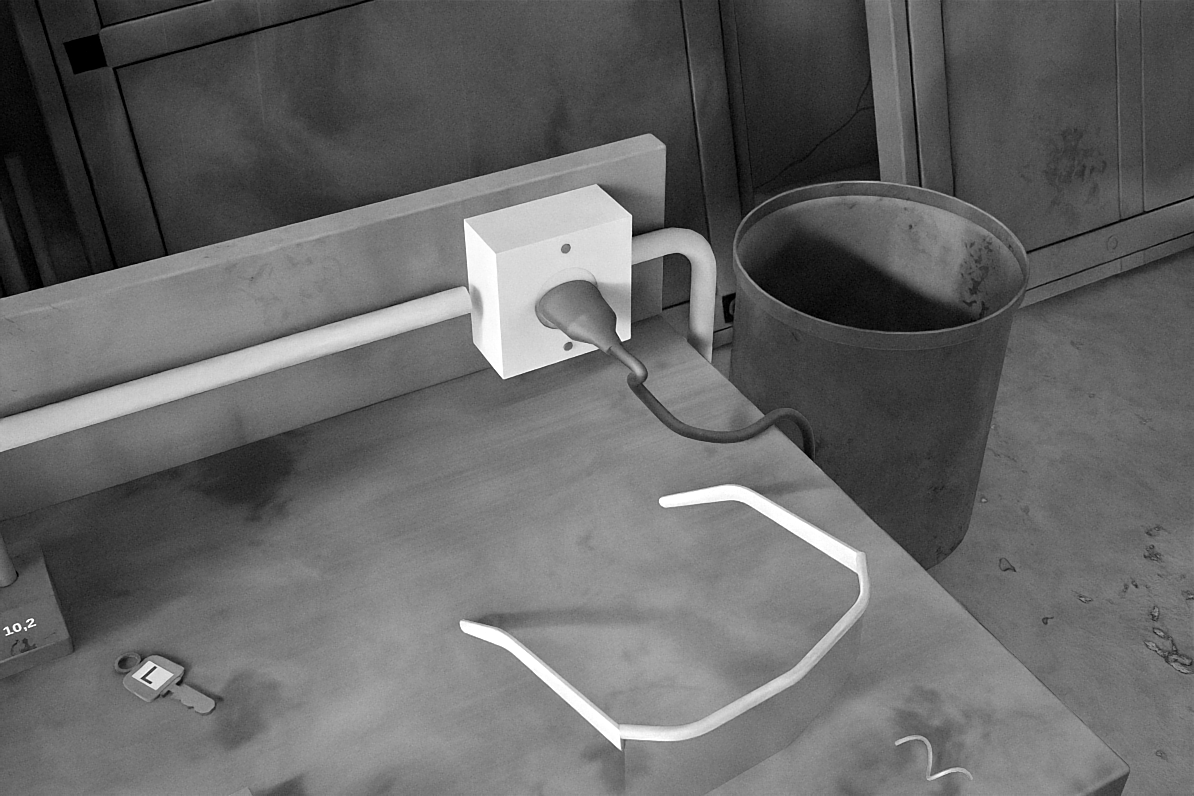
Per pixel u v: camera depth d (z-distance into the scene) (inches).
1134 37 62.49
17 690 23.98
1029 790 22.19
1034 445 56.38
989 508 53.26
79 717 23.49
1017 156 61.06
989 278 48.78
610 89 55.25
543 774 22.49
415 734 23.16
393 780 22.41
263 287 27.46
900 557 26.57
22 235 54.78
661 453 29.17
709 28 56.35
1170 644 47.52
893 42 56.39
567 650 24.67
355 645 24.80
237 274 27.00
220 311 27.27
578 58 54.20
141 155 47.52
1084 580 50.06
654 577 26.16
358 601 25.69
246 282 27.20
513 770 22.56
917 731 23.16
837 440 45.68
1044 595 49.46
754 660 24.46
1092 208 64.03
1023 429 57.24
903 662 24.41
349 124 50.64
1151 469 55.11
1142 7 62.27
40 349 25.80
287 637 24.96
